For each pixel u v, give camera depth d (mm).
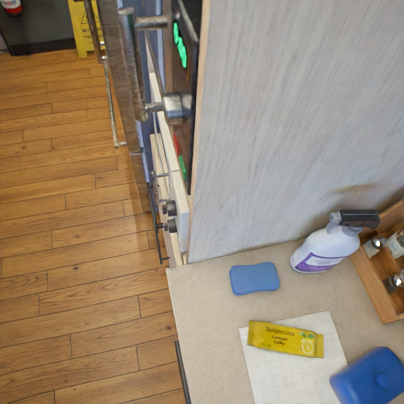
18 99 2200
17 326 1442
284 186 511
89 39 2388
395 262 727
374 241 714
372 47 295
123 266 1631
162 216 1330
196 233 595
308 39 270
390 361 609
